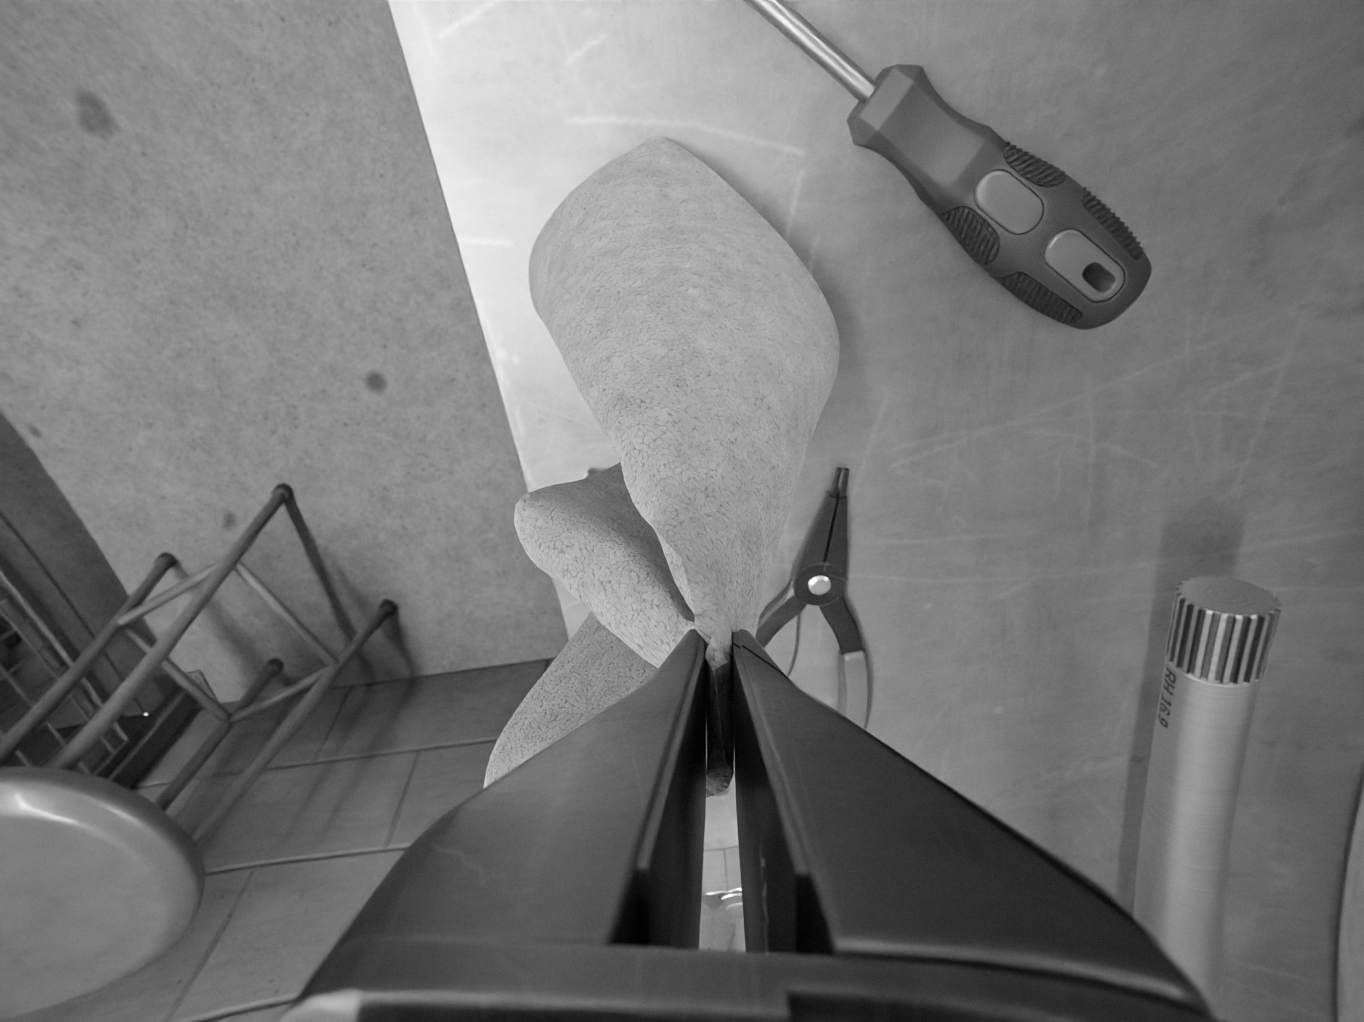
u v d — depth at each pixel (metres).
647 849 0.061
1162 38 0.236
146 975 1.067
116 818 0.833
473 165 0.252
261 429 1.275
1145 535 0.314
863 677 0.340
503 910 0.053
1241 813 0.386
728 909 0.406
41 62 1.046
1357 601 0.326
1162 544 0.316
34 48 1.040
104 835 0.829
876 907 0.052
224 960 1.053
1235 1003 0.447
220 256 1.143
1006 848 0.059
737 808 0.112
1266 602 0.262
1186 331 0.274
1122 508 0.308
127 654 1.508
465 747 1.320
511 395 0.290
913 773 0.072
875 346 0.279
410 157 1.073
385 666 1.512
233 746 1.437
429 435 1.274
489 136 0.248
